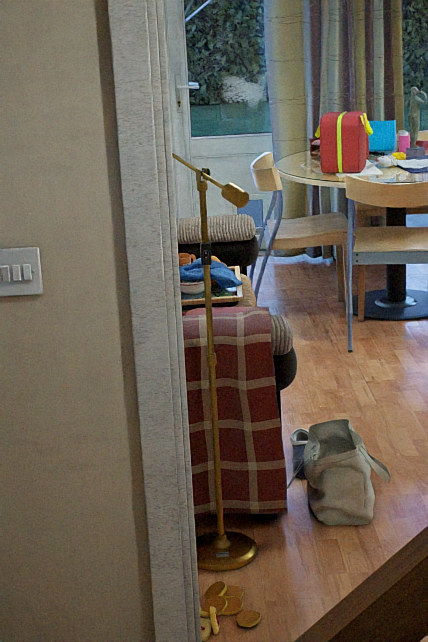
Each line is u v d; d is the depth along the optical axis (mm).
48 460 2159
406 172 5489
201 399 3569
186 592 2251
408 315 5794
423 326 5666
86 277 2058
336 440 3996
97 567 2229
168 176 2048
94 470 2169
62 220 2026
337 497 3717
